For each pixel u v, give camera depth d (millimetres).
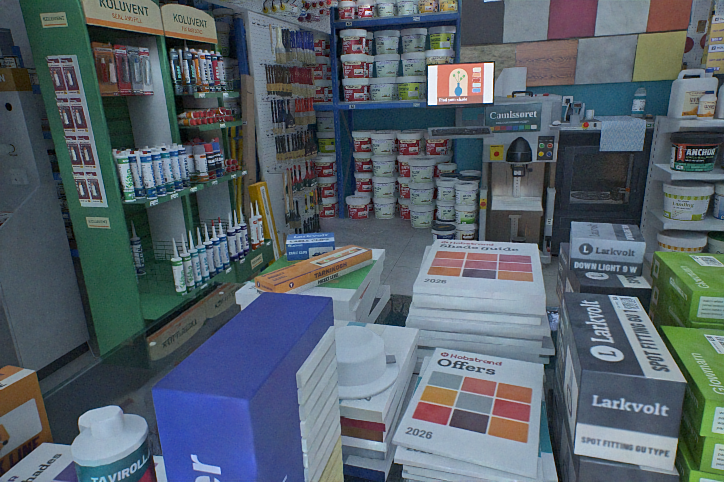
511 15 4411
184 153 2626
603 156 4499
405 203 5702
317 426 408
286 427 357
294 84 4012
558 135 3822
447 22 5529
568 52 4380
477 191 4433
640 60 4260
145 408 761
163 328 1019
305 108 4399
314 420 400
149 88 2647
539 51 4436
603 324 546
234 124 3070
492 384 627
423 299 775
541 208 3811
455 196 4327
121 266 2456
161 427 325
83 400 789
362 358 595
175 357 904
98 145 2280
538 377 639
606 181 4554
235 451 314
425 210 5324
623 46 4262
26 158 2643
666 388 446
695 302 552
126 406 768
